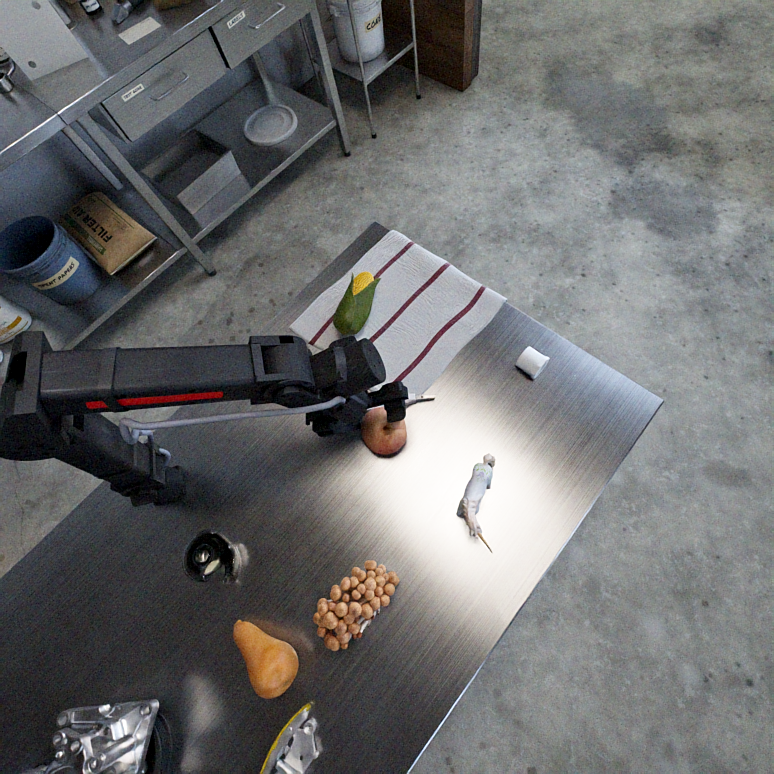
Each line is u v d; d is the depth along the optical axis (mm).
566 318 1767
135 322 2004
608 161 2080
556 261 1883
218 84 2216
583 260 1870
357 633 610
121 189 2061
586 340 1718
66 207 2016
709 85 2209
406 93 2448
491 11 2673
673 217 1908
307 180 2255
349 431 779
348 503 728
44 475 1743
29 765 628
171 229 1757
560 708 1260
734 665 1256
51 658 682
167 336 1952
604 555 1407
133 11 1431
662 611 1328
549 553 664
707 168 1996
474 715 1276
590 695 1265
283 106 2144
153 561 725
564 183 2055
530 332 818
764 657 1256
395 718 602
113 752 540
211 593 695
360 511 720
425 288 884
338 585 679
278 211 2189
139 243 1807
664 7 2502
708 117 2122
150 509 762
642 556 1393
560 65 2399
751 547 1370
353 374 529
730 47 2305
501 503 701
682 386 1601
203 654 661
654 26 2444
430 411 777
